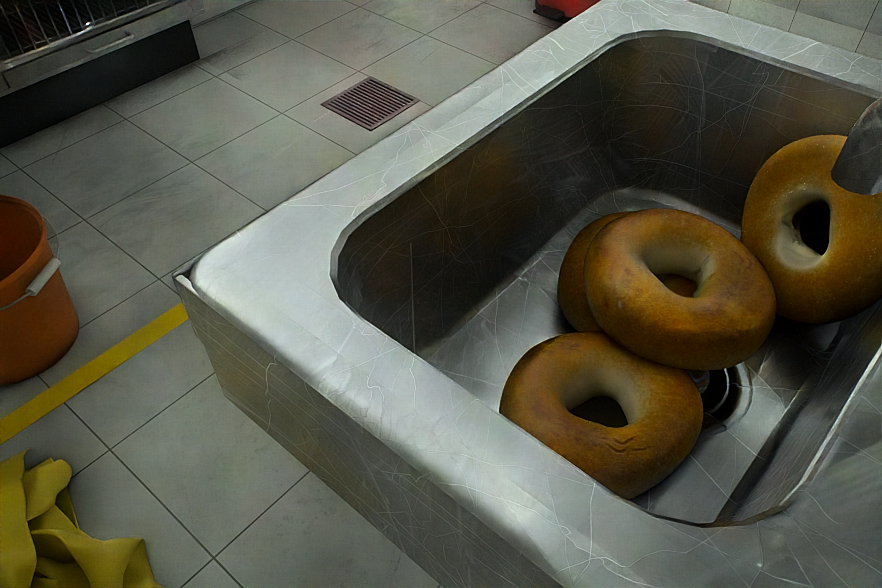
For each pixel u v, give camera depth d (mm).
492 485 250
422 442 262
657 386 389
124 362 1395
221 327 319
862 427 267
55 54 1811
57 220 1683
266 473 1228
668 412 376
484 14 2387
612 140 523
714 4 2308
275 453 1255
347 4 2441
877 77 434
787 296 445
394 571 1111
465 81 2100
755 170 494
